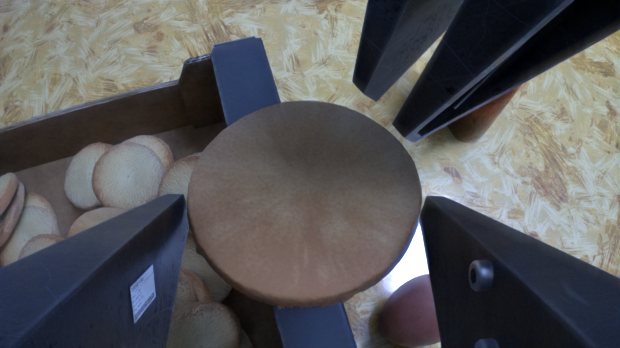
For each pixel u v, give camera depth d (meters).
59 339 0.055
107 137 0.421
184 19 0.513
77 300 0.061
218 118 0.441
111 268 0.074
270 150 0.133
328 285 0.109
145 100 0.388
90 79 0.475
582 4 0.095
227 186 0.124
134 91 0.378
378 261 0.113
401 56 0.110
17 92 0.467
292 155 0.132
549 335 0.056
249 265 0.111
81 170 0.407
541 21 0.069
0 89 0.468
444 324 0.104
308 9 0.524
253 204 0.121
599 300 0.057
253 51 0.352
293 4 0.527
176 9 0.520
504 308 0.071
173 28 0.507
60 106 0.460
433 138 0.457
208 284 0.350
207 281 0.349
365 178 0.128
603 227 0.422
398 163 0.132
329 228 0.118
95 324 0.067
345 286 0.109
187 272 0.339
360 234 0.118
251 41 0.357
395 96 0.477
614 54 0.523
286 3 0.527
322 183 0.127
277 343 0.365
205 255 0.113
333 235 0.117
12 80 0.474
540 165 0.449
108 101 0.373
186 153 0.434
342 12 0.524
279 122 0.140
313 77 0.483
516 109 0.477
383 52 0.103
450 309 0.100
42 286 0.060
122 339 0.077
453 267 0.099
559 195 0.436
